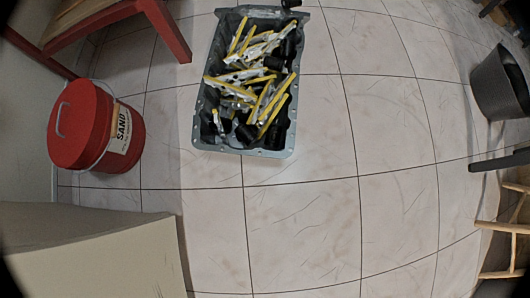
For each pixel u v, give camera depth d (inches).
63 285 3.82
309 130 21.21
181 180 20.32
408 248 18.38
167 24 15.84
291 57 18.83
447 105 21.80
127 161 18.88
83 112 12.67
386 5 25.33
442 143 20.75
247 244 19.03
